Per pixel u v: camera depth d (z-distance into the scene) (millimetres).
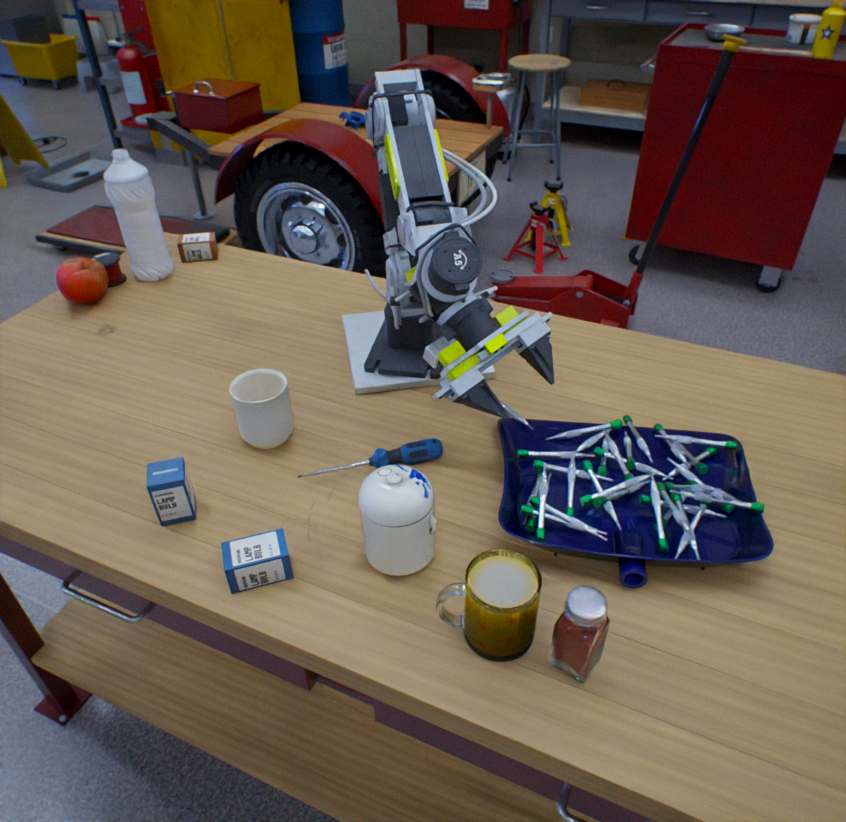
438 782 1278
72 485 988
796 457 1010
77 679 1448
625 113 4323
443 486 975
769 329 2846
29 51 5710
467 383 916
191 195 4042
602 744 693
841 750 685
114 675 1454
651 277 3200
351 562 874
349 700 1356
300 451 1036
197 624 971
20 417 1109
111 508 952
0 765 1532
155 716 1384
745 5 3735
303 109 3479
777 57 2525
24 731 1591
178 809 1457
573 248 3441
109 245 3368
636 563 825
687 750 687
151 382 1176
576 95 4647
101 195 4063
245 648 949
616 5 3983
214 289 1422
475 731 722
